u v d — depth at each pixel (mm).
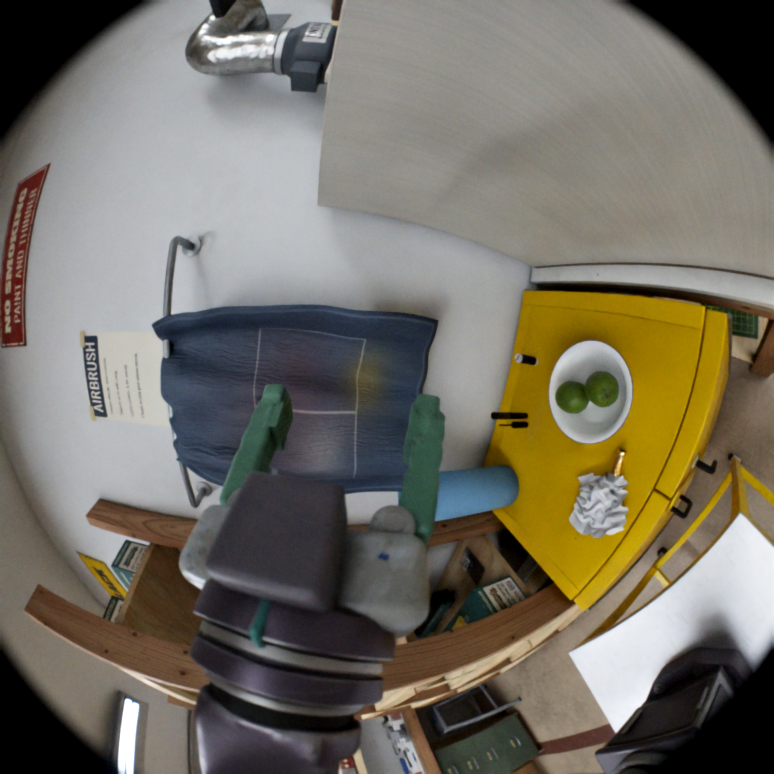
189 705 289
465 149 181
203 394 378
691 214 94
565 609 376
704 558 140
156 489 477
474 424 659
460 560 780
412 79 96
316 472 431
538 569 777
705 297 174
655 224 153
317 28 118
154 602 333
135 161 227
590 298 377
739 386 331
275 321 375
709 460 443
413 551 72
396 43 60
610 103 52
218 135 280
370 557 70
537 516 479
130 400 401
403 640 384
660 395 249
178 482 491
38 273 194
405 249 476
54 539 361
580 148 116
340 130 170
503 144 155
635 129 59
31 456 286
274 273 427
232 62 142
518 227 341
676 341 217
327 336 435
